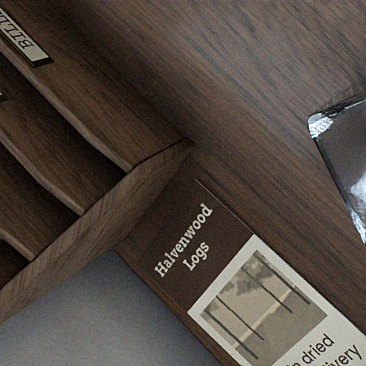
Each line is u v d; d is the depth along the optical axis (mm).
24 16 408
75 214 382
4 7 403
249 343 441
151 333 480
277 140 374
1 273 355
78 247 370
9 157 385
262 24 353
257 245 406
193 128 404
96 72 408
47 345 427
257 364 444
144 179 366
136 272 480
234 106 382
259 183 391
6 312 355
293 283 401
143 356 462
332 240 377
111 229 404
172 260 454
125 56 414
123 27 407
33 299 385
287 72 355
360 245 368
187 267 448
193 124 403
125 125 386
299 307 406
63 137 386
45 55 389
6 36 382
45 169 360
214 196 414
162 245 454
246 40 362
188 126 406
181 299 463
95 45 425
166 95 407
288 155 373
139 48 406
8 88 390
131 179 362
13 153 361
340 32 331
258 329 432
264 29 354
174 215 437
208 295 446
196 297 454
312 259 390
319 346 408
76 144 388
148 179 375
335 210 369
